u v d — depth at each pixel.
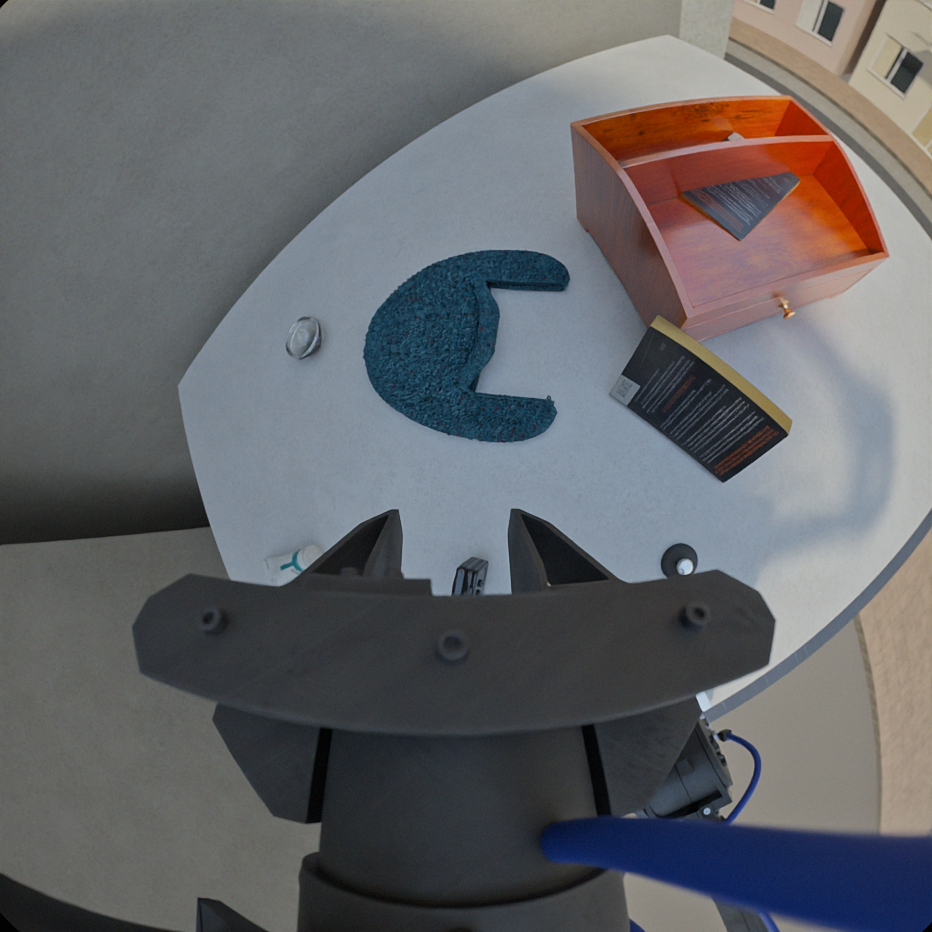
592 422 0.387
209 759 0.540
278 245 0.635
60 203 0.202
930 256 0.178
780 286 0.220
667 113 0.217
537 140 0.421
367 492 0.474
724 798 0.139
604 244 0.358
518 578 0.100
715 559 0.332
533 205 0.419
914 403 0.226
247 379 0.576
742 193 0.239
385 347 0.442
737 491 0.329
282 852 0.466
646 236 0.249
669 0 0.259
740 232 0.247
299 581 0.083
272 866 0.409
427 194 0.476
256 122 0.351
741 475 0.328
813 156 0.174
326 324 0.517
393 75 0.391
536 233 0.416
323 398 0.508
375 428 0.475
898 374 0.238
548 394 0.404
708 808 0.140
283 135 0.407
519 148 0.430
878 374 0.253
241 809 0.495
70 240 0.267
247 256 0.606
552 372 0.404
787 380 0.309
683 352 0.273
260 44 0.218
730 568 0.325
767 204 0.230
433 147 0.482
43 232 0.208
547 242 0.411
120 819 0.224
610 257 0.362
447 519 0.435
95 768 0.266
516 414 0.395
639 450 0.369
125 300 0.461
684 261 0.270
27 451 0.452
